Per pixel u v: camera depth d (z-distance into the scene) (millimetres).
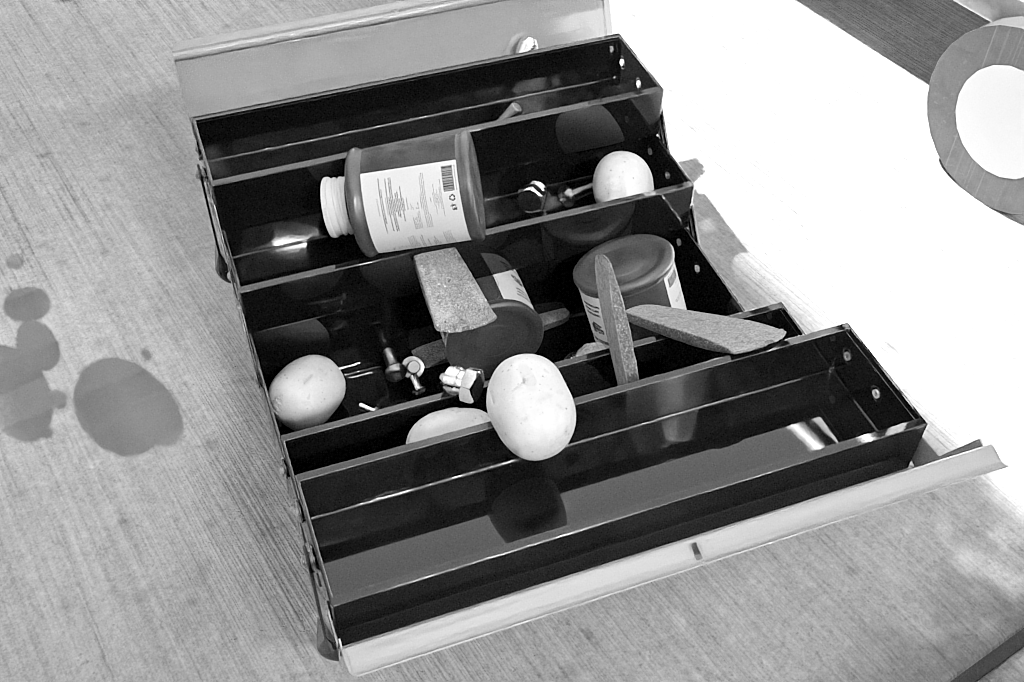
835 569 906
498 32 1074
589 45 1071
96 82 1370
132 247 1167
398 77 1021
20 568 905
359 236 893
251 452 985
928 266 1150
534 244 979
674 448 795
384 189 881
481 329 977
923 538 926
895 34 1448
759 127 1311
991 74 1139
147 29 1452
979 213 1207
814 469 736
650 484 774
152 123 1313
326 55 1032
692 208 1016
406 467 752
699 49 1423
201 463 977
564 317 1078
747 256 1159
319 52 1029
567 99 1084
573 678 841
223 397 1028
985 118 1167
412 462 750
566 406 722
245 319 926
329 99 1014
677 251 1068
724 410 819
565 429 721
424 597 681
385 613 678
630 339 819
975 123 1180
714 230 1187
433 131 1048
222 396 1029
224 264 1030
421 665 848
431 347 1052
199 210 1207
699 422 811
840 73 1387
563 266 1045
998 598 888
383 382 1040
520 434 717
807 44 1431
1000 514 943
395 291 961
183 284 1129
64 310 1104
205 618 875
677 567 635
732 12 1483
